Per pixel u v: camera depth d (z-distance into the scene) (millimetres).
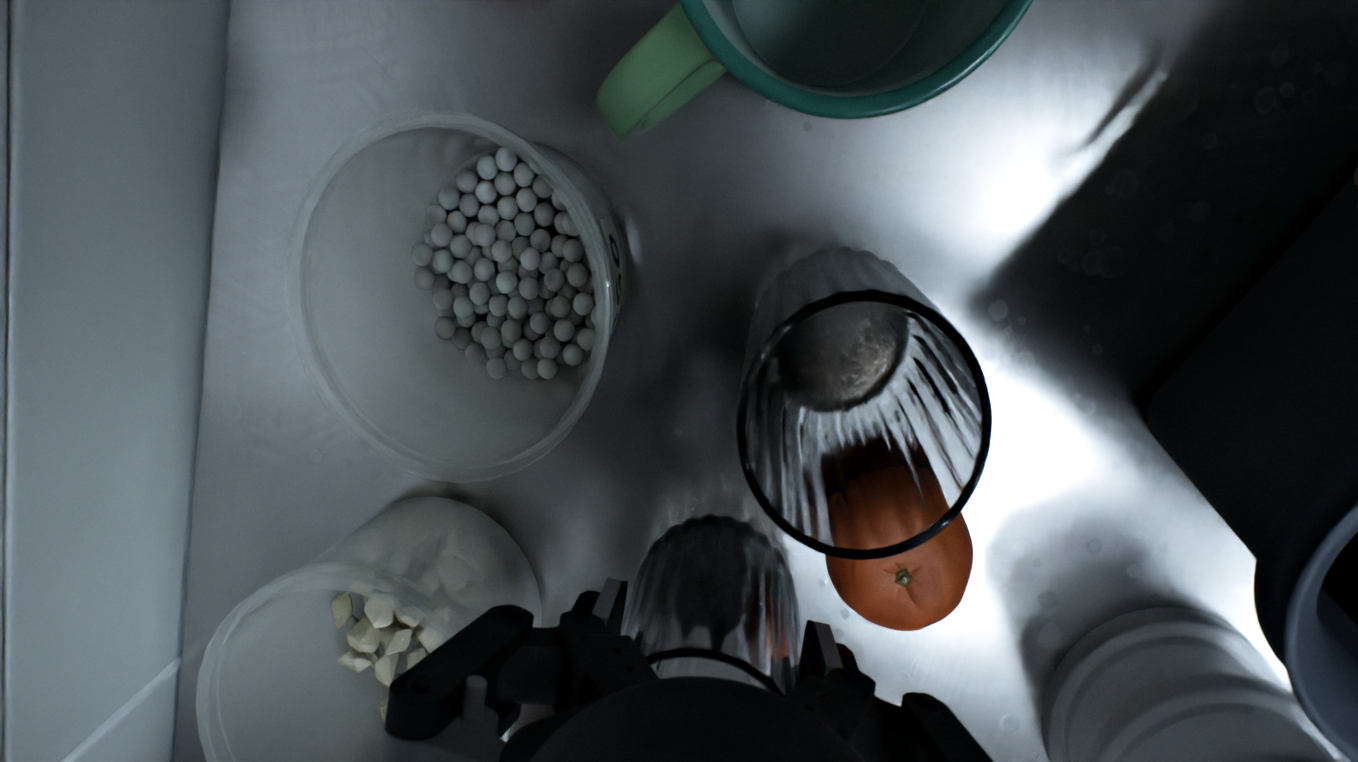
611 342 328
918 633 340
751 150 305
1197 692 332
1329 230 271
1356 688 190
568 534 349
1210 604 323
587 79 306
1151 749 340
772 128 302
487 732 180
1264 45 278
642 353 327
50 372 281
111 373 309
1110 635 331
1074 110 289
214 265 340
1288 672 181
